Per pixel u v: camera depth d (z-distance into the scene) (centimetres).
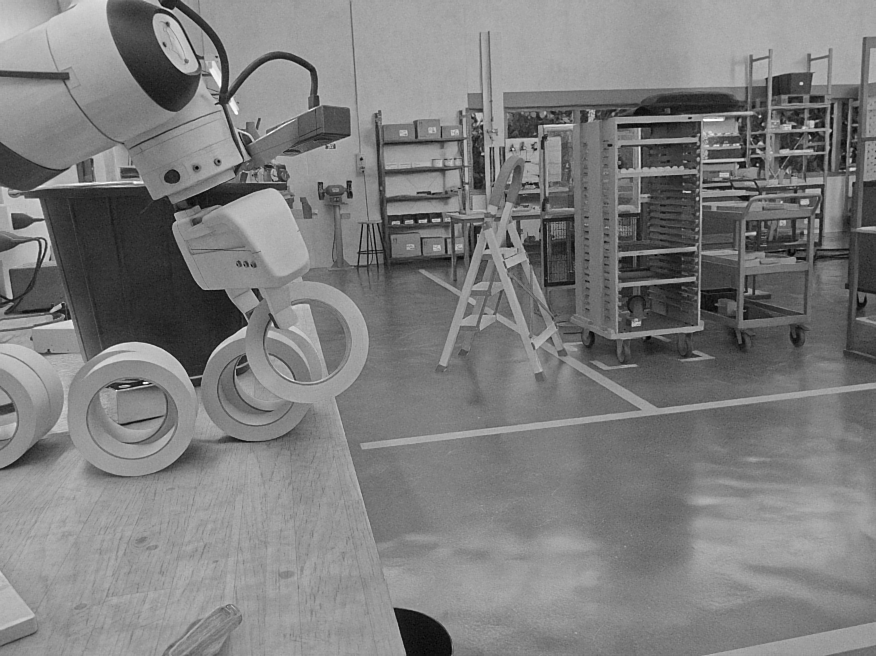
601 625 198.8
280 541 57.8
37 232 235.3
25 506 66.4
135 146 63.5
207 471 72.7
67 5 60.1
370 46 1001.8
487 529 255.7
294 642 45.0
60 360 121.9
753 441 323.3
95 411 73.6
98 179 323.1
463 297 449.6
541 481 292.9
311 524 60.4
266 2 965.8
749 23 1105.1
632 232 629.9
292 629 46.3
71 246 96.3
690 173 445.3
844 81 1153.7
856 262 442.5
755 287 647.1
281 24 974.2
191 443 80.8
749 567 223.4
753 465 297.9
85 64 52.0
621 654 186.5
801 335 474.7
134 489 69.1
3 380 73.8
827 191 1181.7
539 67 1053.2
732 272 467.9
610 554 235.1
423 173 1046.6
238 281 68.3
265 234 61.5
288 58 68.4
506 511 268.6
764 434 330.9
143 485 70.0
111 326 98.1
